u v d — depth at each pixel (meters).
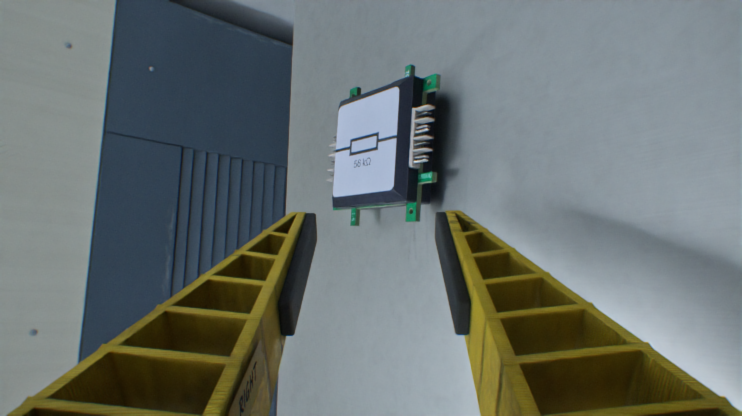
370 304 0.161
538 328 0.066
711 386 0.088
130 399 0.061
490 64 0.135
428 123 0.143
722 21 0.094
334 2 0.199
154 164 0.847
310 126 0.202
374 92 0.151
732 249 0.088
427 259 0.144
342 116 0.161
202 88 0.914
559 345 0.067
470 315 0.075
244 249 0.086
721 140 0.091
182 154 0.885
